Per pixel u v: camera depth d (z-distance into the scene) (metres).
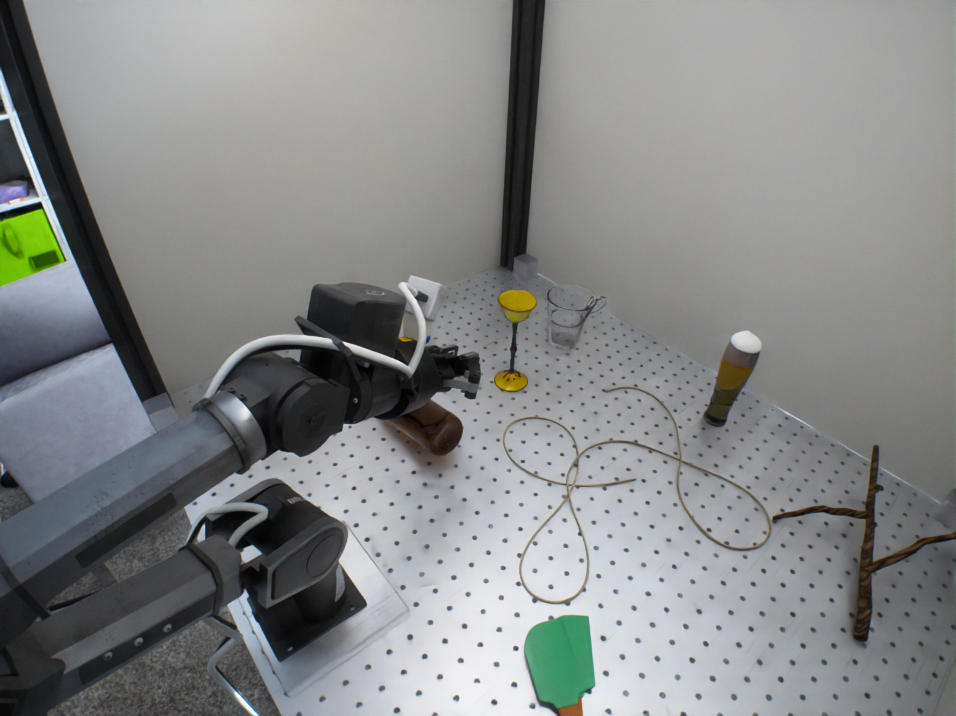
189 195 0.657
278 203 0.745
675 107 0.724
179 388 0.781
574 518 0.615
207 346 0.779
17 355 1.411
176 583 0.329
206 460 0.304
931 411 0.598
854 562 0.559
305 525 0.408
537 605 0.527
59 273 1.466
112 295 0.623
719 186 0.720
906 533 0.588
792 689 0.450
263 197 0.726
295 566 0.389
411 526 0.602
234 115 0.645
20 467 1.039
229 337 0.797
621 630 0.505
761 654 0.480
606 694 0.454
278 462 0.674
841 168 0.585
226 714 1.150
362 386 0.417
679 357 0.878
